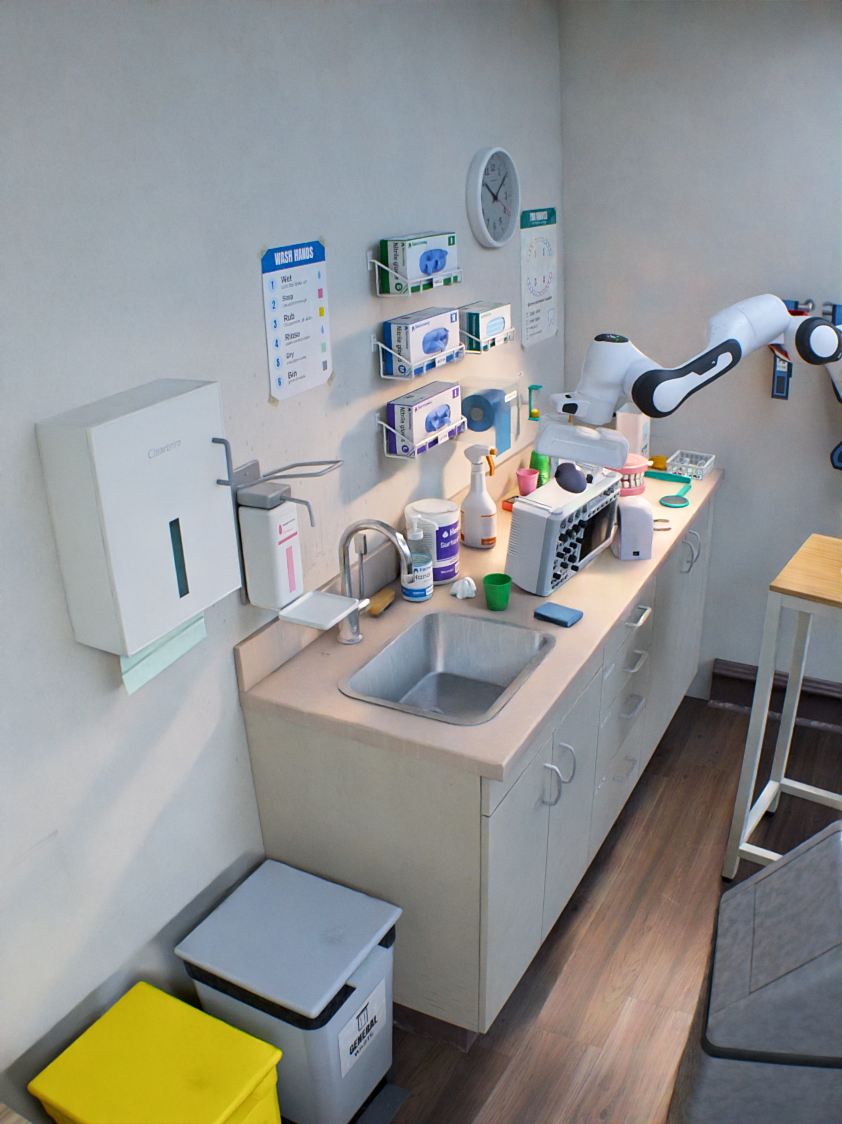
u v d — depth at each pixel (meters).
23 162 1.196
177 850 1.793
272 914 1.746
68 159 1.265
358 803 1.849
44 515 1.377
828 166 2.481
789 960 1.291
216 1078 1.385
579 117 2.793
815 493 2.903
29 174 1.211
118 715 1.593
